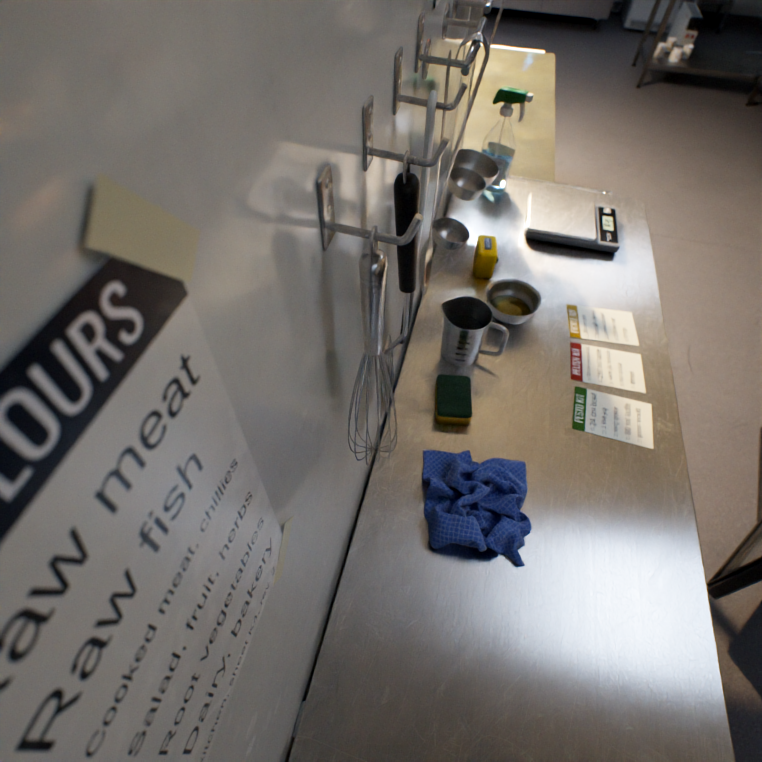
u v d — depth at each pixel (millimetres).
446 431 882
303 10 223
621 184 3133
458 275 1151
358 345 515
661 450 873
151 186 146
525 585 721
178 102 151
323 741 600
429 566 734
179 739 247
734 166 3325
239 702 350
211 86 166
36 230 111
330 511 552
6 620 122
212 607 255
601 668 658
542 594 714
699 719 626
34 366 115
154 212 145
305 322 321
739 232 2846
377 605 698
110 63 122
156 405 167
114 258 133
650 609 707
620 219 1316
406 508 789
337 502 586
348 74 304
